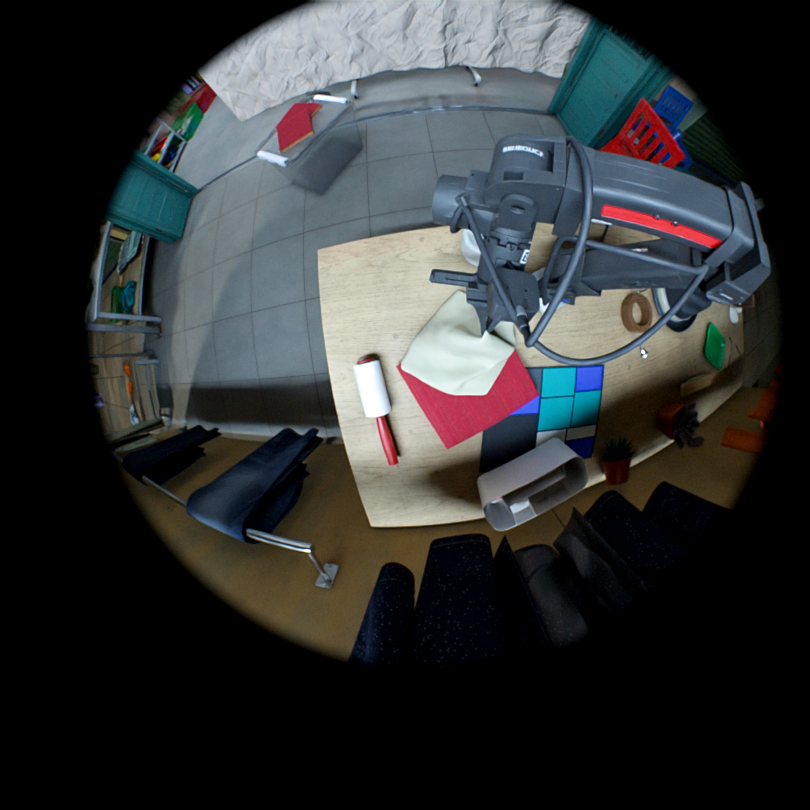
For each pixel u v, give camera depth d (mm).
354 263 501
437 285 500
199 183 1273
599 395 490
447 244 503
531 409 489
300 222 1255
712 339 497
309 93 1303
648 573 110
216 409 1211
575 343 497
